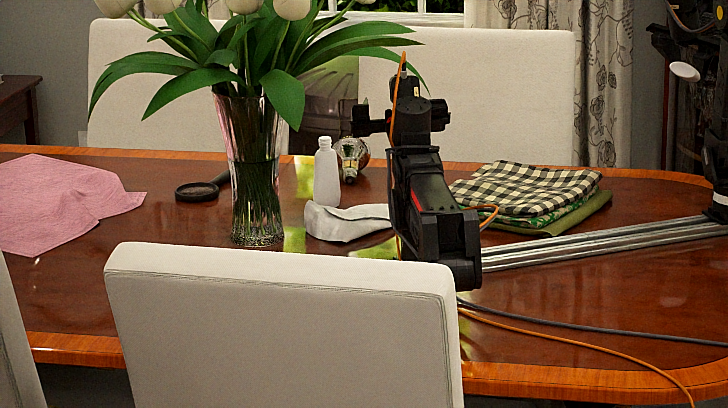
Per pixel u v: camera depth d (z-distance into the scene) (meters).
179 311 1.993
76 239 2.687
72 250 2.635
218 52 2.428
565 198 2.706
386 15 4.289
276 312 1.952
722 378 2.095
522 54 3.184
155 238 2.682
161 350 2.044
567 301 2.367
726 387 2.089
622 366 2.141
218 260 1.977
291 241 2.650
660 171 2.964
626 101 4.050
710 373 2.111
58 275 2.526
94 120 3.419
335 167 2.788
